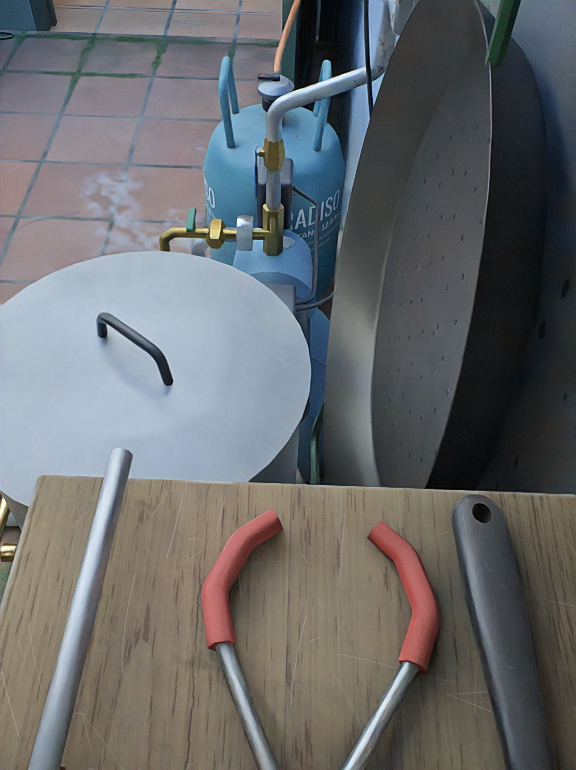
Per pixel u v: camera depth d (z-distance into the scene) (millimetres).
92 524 271
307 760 239
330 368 714
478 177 464
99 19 2733
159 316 623
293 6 1461
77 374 580
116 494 278
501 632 253
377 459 637
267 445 553
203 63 2537
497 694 242
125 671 256
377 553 287
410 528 294
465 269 467
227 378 582
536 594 278
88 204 2021
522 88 366
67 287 653
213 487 304
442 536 292
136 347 599
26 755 238
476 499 290
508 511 300
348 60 2016
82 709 248
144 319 621
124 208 2013
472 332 332
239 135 1428
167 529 292
